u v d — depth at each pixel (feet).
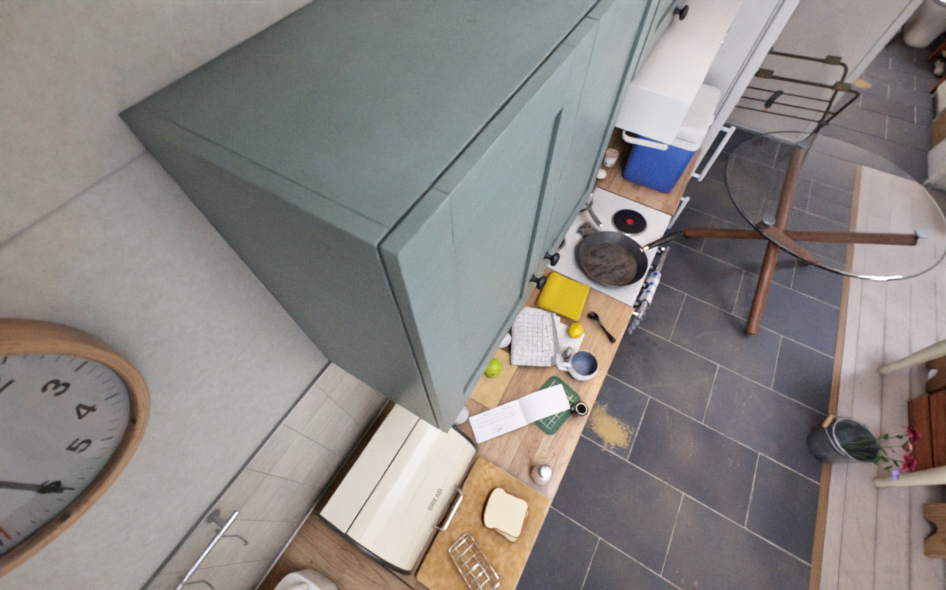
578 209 3.529
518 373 4.600
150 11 1.162
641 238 5.673
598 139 2.938
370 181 1.042
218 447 2.287
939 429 6.611
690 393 7.484
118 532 1.916
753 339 8.073
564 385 4.515
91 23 1.065
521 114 1.222
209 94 1.247
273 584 3.558
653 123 3.112
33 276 1.195
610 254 5.469
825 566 6.068
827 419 6.568
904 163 10.855
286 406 2.724
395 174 1.056
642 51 2.781
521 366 4.645
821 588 5.925
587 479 6.705
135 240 1.402
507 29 1.463
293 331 2.425
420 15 1.519
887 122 11.809
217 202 1.342
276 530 3.383
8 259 1.128
